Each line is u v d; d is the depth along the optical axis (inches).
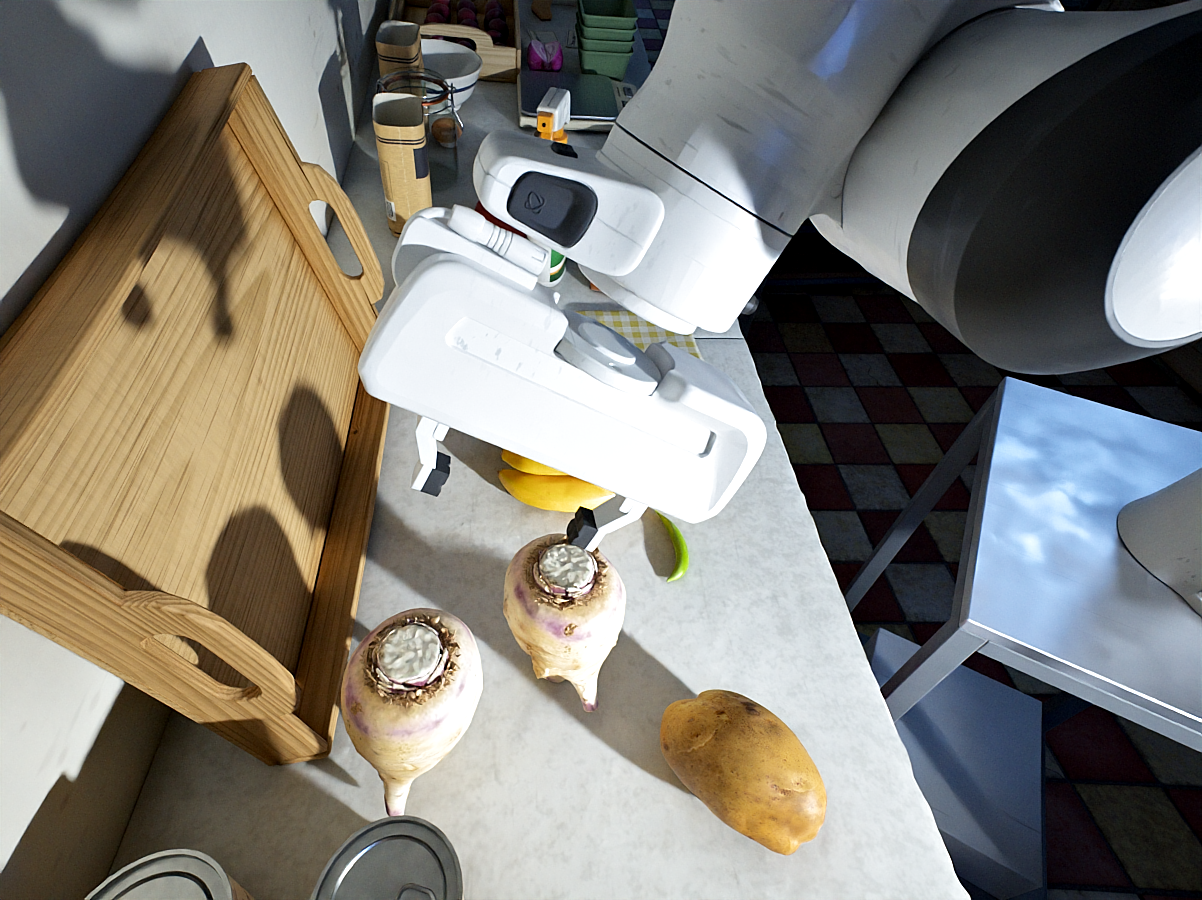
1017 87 8.81
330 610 22.49
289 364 24.27
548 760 20.48
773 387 79.91
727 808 18.40
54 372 12.93
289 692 16.45
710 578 25.18
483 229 11.33
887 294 94.43
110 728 17.86
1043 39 9.13
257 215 24.17
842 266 93.32
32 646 15.02
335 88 41.15
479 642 22.75
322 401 26.27
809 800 18.05
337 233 38.24
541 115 29.56
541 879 18.58
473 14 57.67
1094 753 54.56
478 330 11.81
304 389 25.02
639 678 22.40
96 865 17.76
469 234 11.32
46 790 15.75
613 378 11.91
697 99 9.83
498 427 12.78
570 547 18.40
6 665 14.37
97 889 14.30
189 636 14.16
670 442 13.55
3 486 11.49
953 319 9.41
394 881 14.68
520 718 21.22
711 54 9.62
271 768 19.87
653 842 19.35
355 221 26.12
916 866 19.67
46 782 15.73
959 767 42.63
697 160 9.88
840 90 9.50
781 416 76.70
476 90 52.37
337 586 23.06
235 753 20.08
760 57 9.32
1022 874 39.36
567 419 12.87
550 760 20.48
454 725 16.14
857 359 84.53
